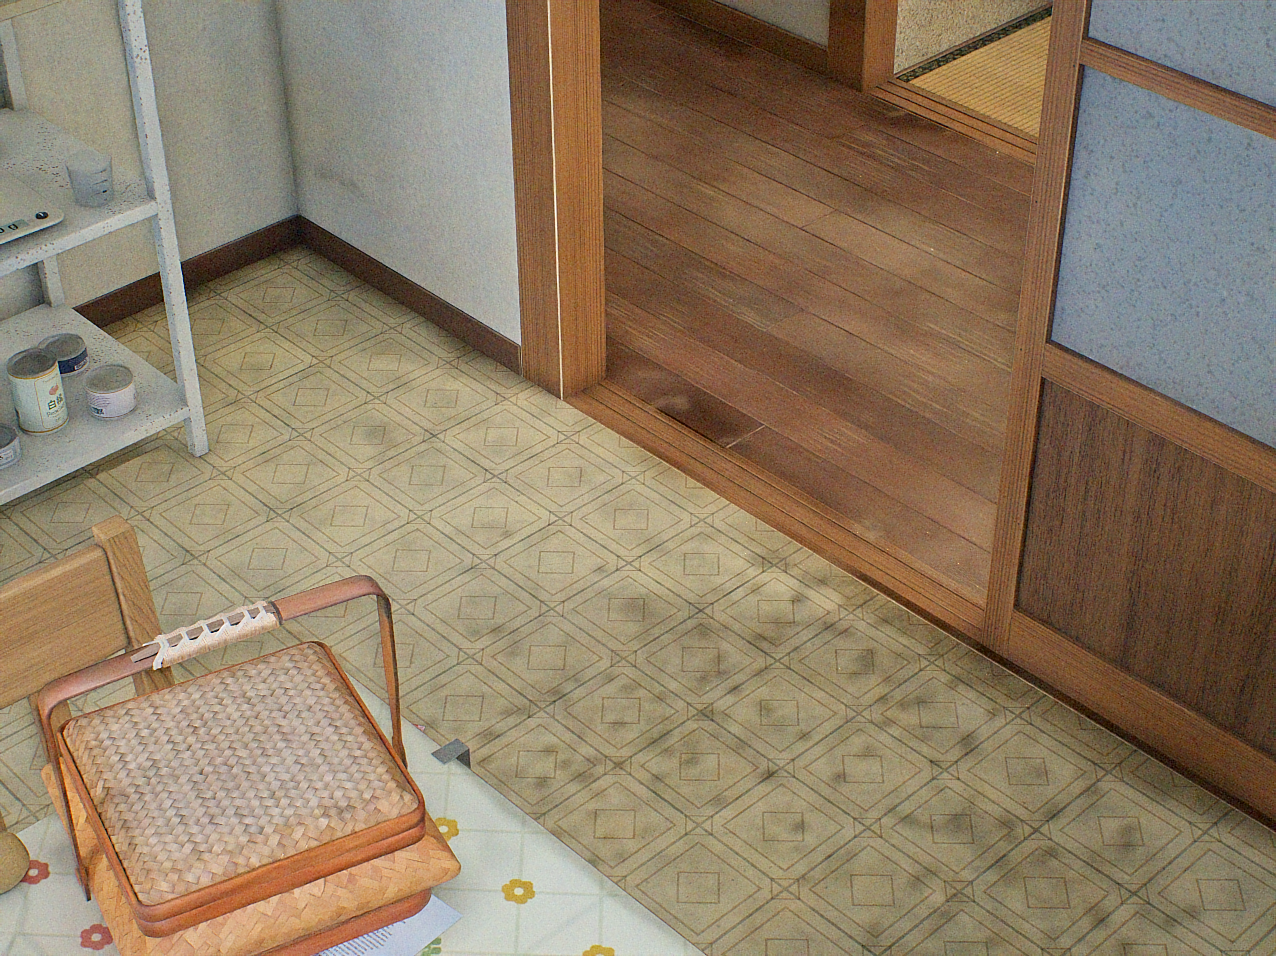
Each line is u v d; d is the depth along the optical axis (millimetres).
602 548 3207
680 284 3820
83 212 3102
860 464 3376
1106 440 2699
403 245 3690
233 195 3792
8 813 2765
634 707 2923
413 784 1656
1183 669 2766
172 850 1582
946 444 3419
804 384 3560
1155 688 2813
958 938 2587
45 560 3191
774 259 3889
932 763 2832
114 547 1863
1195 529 2650
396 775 1652
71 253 3604
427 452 3409
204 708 1706
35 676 1855
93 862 1651
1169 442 2622
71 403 3348
